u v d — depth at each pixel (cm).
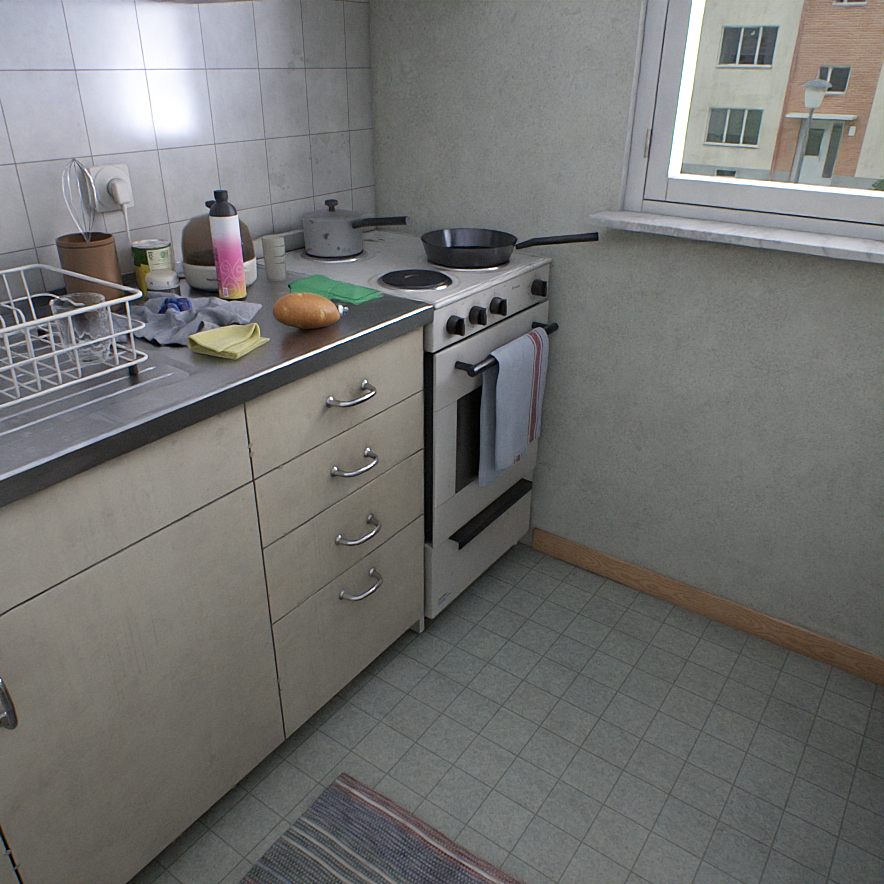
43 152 137.6
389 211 214.1
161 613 115.1
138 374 116.4
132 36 145.2
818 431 167.1
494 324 174.5
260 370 116.1
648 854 141.1
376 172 211.7
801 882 136.5
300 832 143.8
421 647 190.1
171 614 116.9
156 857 139.9
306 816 146.8
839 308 155.4
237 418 117.0
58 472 92.1
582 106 170.9
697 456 186.5
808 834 145.0
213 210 140.4
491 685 178.8
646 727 167.9
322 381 131.0
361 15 192.0
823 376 162.2
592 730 167.0
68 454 92.6
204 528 117.6
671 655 188.2
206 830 144.8
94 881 119.0
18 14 128.2
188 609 119.6
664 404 186.5
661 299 176.9
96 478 99.3
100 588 104.6
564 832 145.0
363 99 200.7
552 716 170.5
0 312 138.6
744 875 137.6
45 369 118.0
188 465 111.5
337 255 180.0
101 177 145.2
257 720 142.3
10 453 91.7
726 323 170.1
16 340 129.8
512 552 227.0
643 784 154.7
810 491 173.2
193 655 123.4
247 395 114.4
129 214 154.8
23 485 88.9
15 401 100.7
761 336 166.7
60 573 98.8
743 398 174.2
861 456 163.7
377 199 215.0
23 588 95.0
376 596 165.2
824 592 180.3
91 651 106.3
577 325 192.5
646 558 206.7
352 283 161.8
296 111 183.2
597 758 160.4
